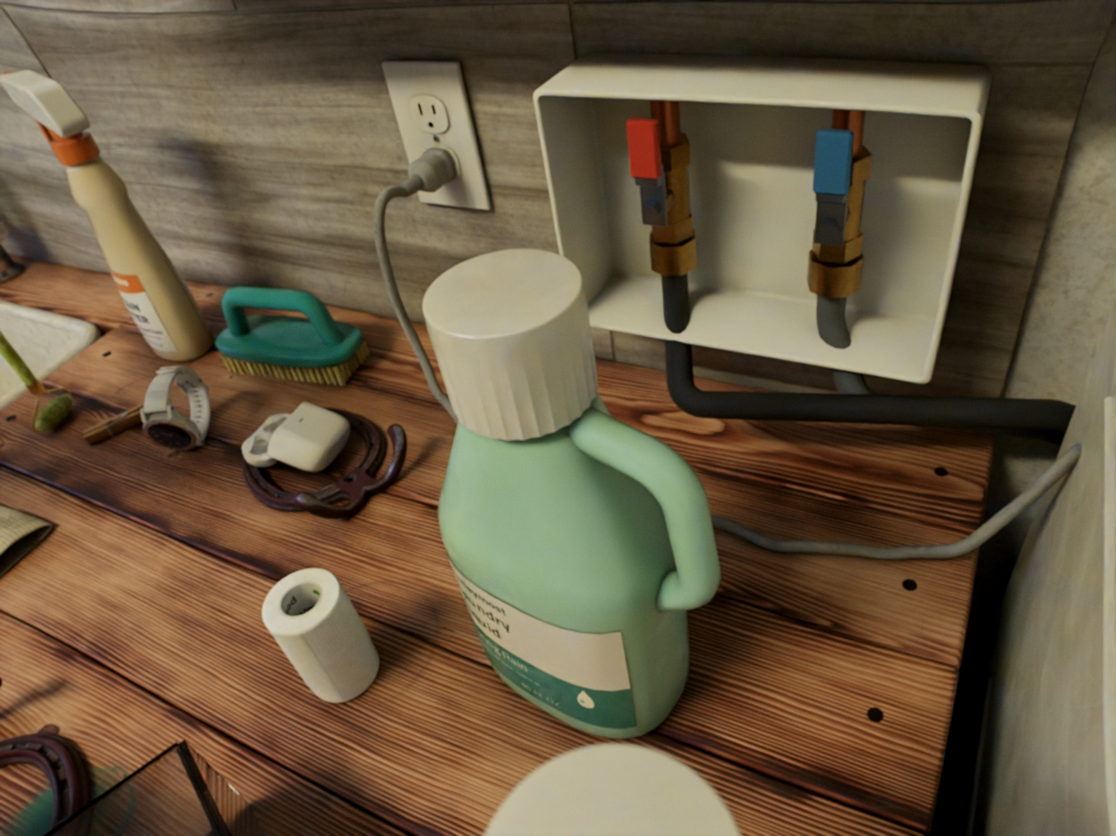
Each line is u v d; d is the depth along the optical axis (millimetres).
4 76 630
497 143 586
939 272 491
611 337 665
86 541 590
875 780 386
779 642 452
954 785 571
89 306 926
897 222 483
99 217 672
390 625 499
